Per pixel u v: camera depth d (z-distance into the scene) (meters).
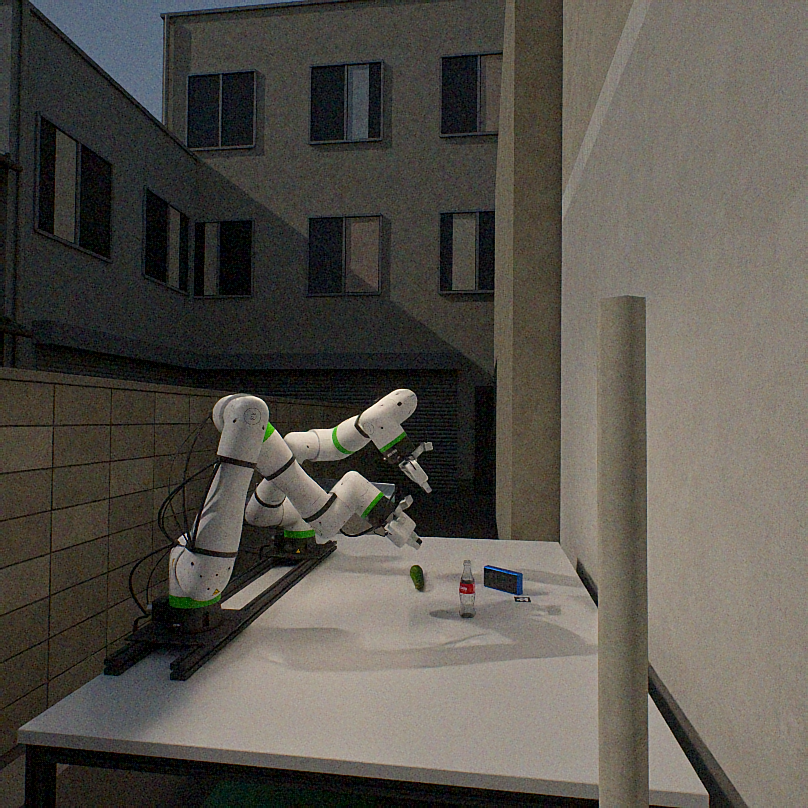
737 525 1.051
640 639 0.651
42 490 2.508
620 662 0.649
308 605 1.816
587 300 2.581
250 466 1.383
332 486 4.340
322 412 6.888
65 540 2.649
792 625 0.863
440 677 1.319
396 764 0.986
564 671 1.357
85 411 2.776
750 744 0.994
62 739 1.072
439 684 1.285
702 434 1.221
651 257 1.602
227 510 1.347
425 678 1.314
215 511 1.339
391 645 1.503
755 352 0.986
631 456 0.650
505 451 4.474
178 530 3.636
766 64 0.956
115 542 3.011
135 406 3.176
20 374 2.362
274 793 1.762
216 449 4.167
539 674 1.340
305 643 1.510
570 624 1.670
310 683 1.283
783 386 0.894
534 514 3.493
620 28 1.990
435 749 1.032
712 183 1.178
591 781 0.945
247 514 2.231
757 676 0.970
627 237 1.871
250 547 3.763
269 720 1.125
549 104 3.531
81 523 2.754
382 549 2.602
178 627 1.452
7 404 2.320
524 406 3.514
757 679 0.970
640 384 0.658
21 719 2.403
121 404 3.052
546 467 3.489
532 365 3.513
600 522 0.676
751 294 1.003
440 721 1.127
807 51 0.834
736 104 1.068
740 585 1.037
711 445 1.173
